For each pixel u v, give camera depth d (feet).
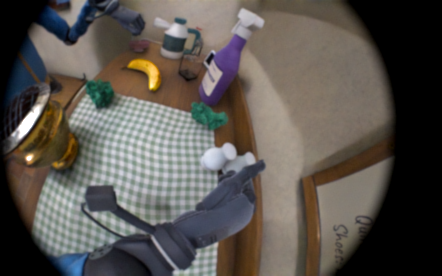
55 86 1.661
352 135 0.258
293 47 0.646
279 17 0.770
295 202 0.460
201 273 0.439
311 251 0.215
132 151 0.747
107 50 1.848
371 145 0.165
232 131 1.176
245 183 0.457
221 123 1.038
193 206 0.697
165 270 0.218
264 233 0.547
